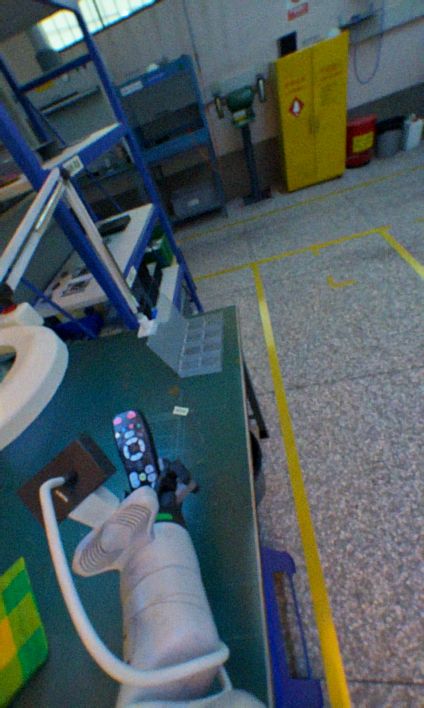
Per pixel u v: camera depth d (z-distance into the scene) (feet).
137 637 0.646
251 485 1.607
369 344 4.970
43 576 1.605
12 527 1.871
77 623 0.507
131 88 8.211
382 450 3.773
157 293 4.983
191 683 0.620
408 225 6.992
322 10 8.401
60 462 0.820
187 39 8.838
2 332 1.326
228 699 0.500
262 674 1.112
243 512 1.520
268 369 5.265
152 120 9.693
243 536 1.445
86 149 2.847
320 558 3.214
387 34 8.730
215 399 2.083
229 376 2.191
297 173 9.976
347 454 3.868
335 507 3.499
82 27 3.416
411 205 7.556
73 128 10.180
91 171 10.337
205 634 0.652
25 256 1.538
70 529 1.744
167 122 9.728
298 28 8.657
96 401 2.448
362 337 5.117
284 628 2.924
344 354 4.985
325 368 4.907
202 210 10.623
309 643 2.802
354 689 2.534
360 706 2.464
